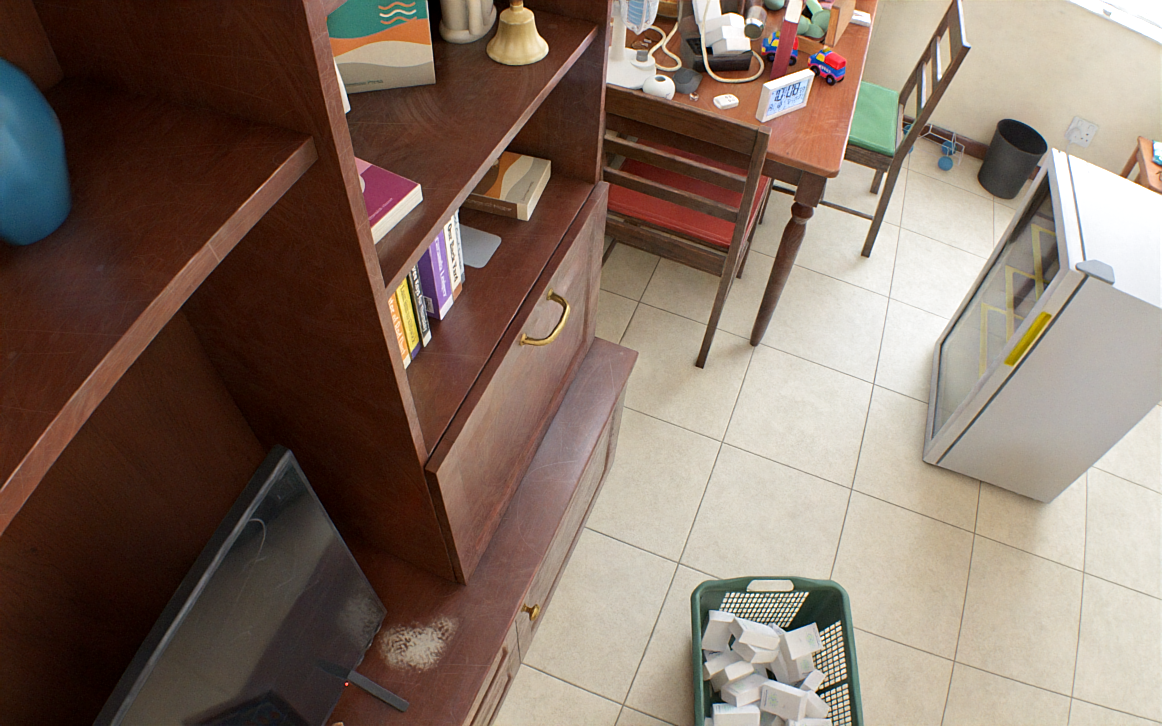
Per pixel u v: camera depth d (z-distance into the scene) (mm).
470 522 1151
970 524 1956
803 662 1638
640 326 2346
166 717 638
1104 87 2443
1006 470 1942
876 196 2768
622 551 1908
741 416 2159
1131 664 1678
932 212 2732
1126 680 1652
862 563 1891
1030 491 1966
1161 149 2221
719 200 2016
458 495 1039
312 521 826
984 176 2818
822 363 2280
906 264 2553
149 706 606
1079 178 1571
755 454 2085
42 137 406
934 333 2367
